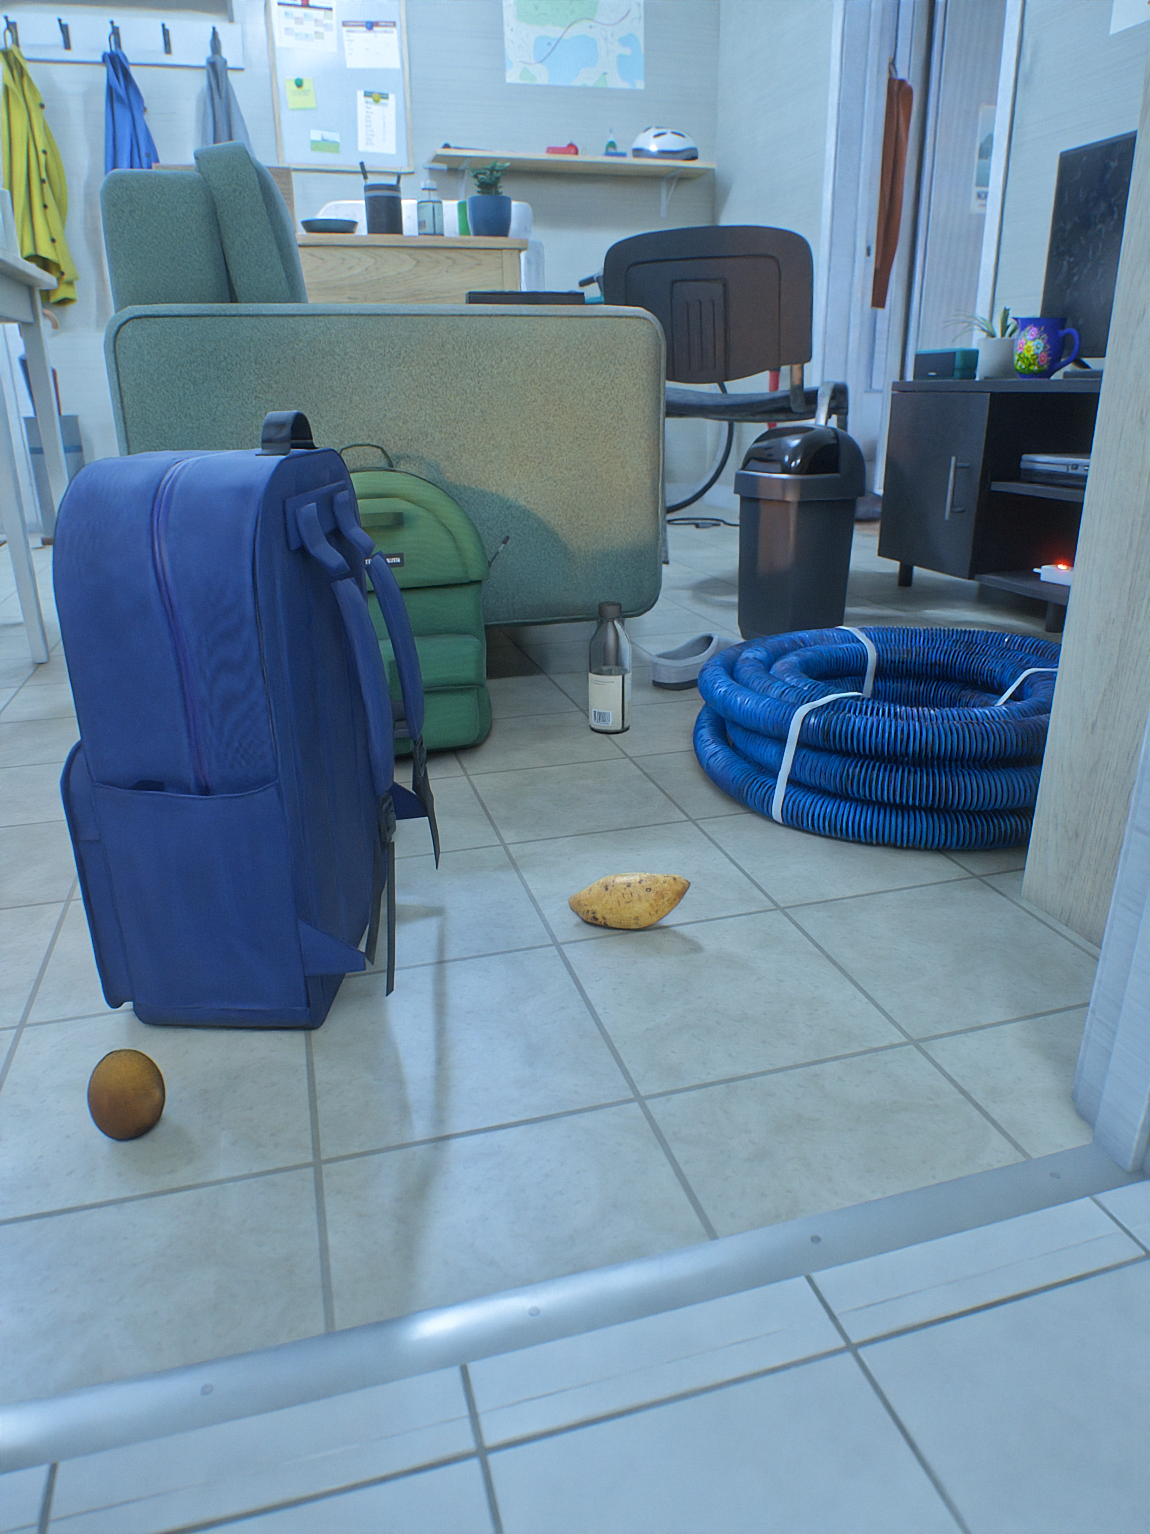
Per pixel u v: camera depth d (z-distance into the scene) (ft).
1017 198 8.193
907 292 13.807
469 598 4.440
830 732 3.655
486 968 2.936
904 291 13.790
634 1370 1.716
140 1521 1.476
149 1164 2.190
